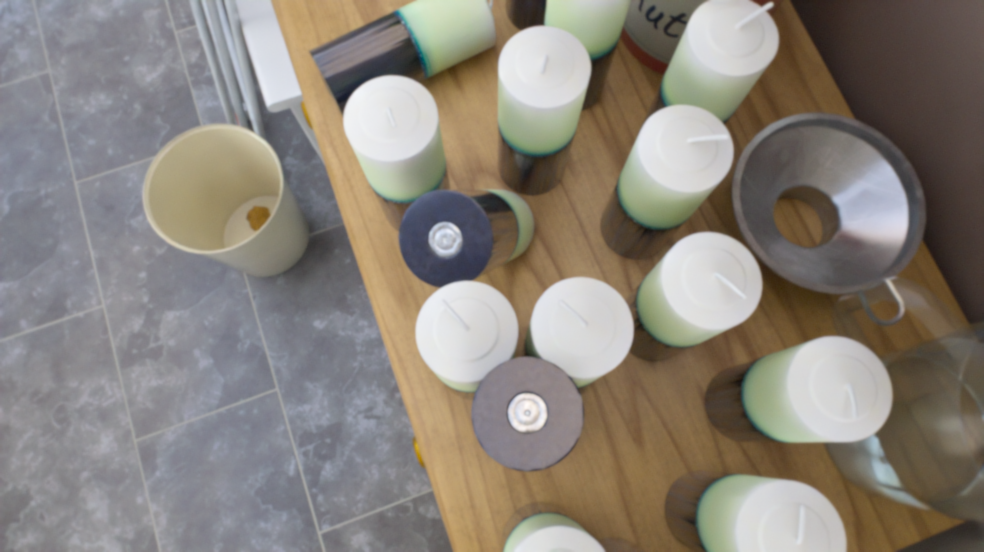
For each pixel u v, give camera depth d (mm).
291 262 1377
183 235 1229
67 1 1560
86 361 1350
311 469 1300
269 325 1371
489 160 535
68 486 1289
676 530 447
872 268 468
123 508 1280
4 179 1447
